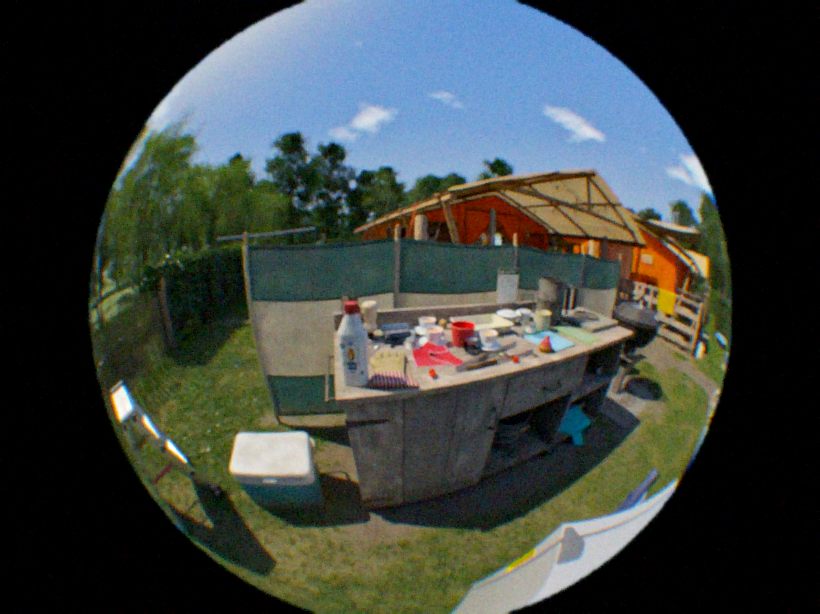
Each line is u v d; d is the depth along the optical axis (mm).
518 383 935
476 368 906
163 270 2082
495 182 3147
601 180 3589
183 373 1925
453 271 1644
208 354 2469
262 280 1334
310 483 889
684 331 2376
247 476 770
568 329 1290
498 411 948
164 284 2085
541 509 894
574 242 8163
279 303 1391
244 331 3324
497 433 1276
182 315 2656
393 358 933
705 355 1710
